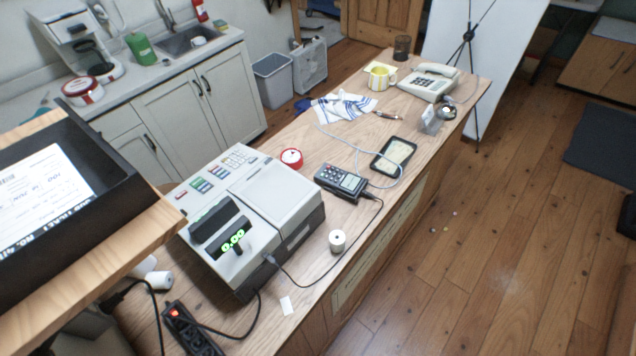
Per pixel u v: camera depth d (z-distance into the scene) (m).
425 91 1.258
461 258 1.779
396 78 1.329
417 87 1.288
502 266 1.735
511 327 1.533
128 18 1.762
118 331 0.751
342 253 0.866
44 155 0.503
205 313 0.781
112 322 0.621
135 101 1.558
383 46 3.347
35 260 0.343
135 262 0.388
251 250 0.710
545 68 2.969
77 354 0.525
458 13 1.761
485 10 1.672
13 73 1.497
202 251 0.715
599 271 1.688
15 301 0.347
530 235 1.849
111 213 0.388
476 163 2.239
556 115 2.526
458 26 1.815
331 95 1.333
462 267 1.744
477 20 1.729
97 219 0.377
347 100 1.235
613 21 2.415
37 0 1.441
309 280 0.821
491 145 2.347
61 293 0.356
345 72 3.112
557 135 2.378
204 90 1.845
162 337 0.705
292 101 2.845
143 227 0.409
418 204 1.629
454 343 1.501
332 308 1.122
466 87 1.338
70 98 1.398
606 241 1.798
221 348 0.727
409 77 1.368
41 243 0.339
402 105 1.281
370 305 1.638
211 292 0.815
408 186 1.011
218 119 2.038
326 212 0.958
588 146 2.276
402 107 1.273
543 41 2.822
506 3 1.589
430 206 2.021
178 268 0.864
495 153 2.292
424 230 1.909
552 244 1.804
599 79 2.482
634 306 1.439
